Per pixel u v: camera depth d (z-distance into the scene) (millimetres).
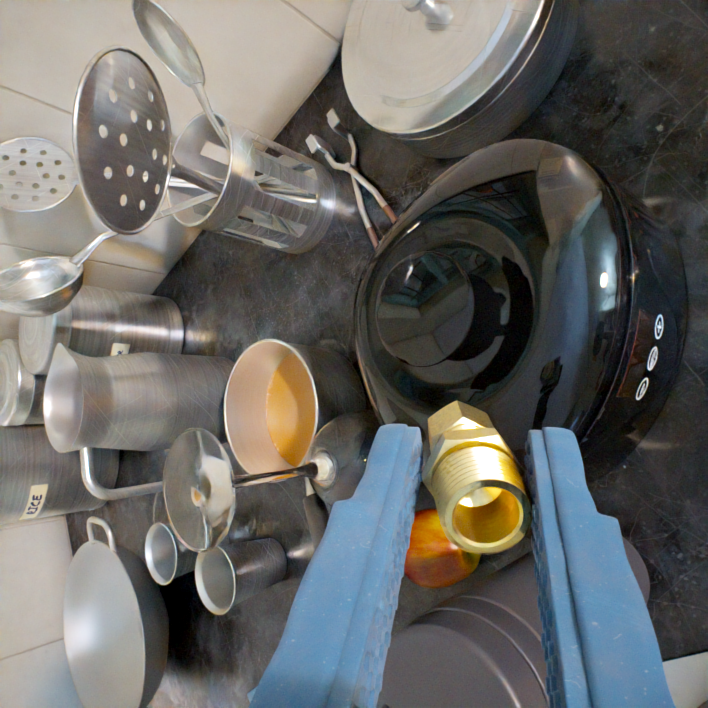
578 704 67
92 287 660
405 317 274
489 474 112
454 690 196
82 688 722
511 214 266
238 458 512
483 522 123
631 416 296
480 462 117
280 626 569
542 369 252
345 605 84
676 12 351
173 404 545
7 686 764
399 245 311
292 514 566
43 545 897
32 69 449
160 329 692
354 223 530
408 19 412
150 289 774
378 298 289
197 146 517
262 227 504
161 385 540
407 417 301
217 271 678
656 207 354
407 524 114
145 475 770
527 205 262
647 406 311
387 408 311
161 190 333
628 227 255
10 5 402
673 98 350
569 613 79
